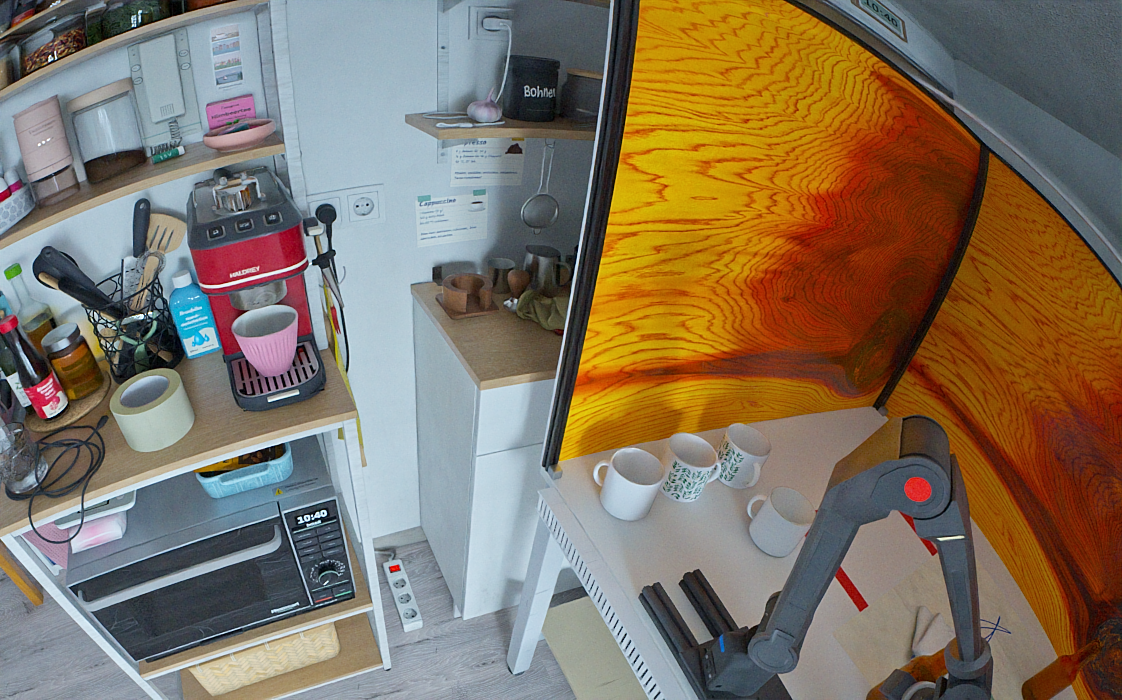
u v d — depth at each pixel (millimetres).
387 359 1186
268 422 798
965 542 361
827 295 742
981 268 602
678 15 275
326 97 629
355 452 884
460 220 924
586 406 850
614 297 671
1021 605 847
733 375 881
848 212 572
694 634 800
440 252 981
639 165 489
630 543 872
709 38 304
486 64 623
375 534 1718
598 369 786
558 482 927
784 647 582
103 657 1619
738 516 905
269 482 975
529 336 934
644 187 520
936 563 880
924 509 356
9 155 477
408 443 1437
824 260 667
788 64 318
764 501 839
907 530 914
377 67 595
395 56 581
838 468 432
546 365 893
